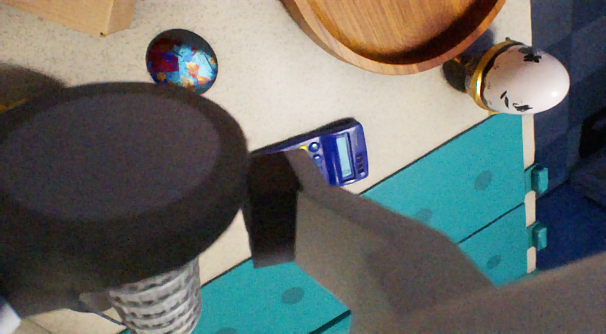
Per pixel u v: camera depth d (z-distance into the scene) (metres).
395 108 0.337
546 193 2.081
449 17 0.300
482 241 0.488
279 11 0.261
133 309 0.064
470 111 0.372
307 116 0.310
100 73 0.240
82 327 0.334
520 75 0.263
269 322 0.415
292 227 0.059
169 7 0.236
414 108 0.345
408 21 0.289
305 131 0.316
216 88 0.272
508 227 0.494
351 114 0.324
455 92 0.353
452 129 0.375
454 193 0.418
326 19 0.265
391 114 0.339
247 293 0.380
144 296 0.060
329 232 0.052
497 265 0.533
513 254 0.534
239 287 0.372
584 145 1.947
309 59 0.286
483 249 0.498
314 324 0.446
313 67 0.290
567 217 2.304
